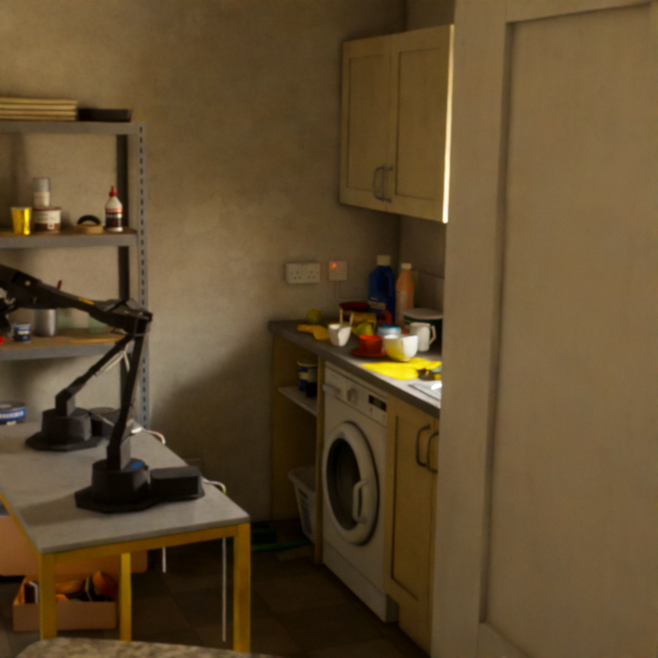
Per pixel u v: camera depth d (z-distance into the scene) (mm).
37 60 4281
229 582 4312
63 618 3877
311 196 4807
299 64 4684
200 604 4110
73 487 2685
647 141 1290
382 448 3885
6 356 4075
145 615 4010
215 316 4734
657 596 1318
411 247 4894
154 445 3047
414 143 4145
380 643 3827
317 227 4842
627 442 1354
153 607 4078
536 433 1560
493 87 1587
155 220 4564
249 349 4819
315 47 4698
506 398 1627
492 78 1588
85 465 2858
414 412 3591
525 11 1504
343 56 4696
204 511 2535
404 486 3708
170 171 4553
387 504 3822
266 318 4824
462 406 1719
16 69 4258
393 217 4973
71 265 4465
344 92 4706
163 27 4442
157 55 4452
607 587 1429
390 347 4003
